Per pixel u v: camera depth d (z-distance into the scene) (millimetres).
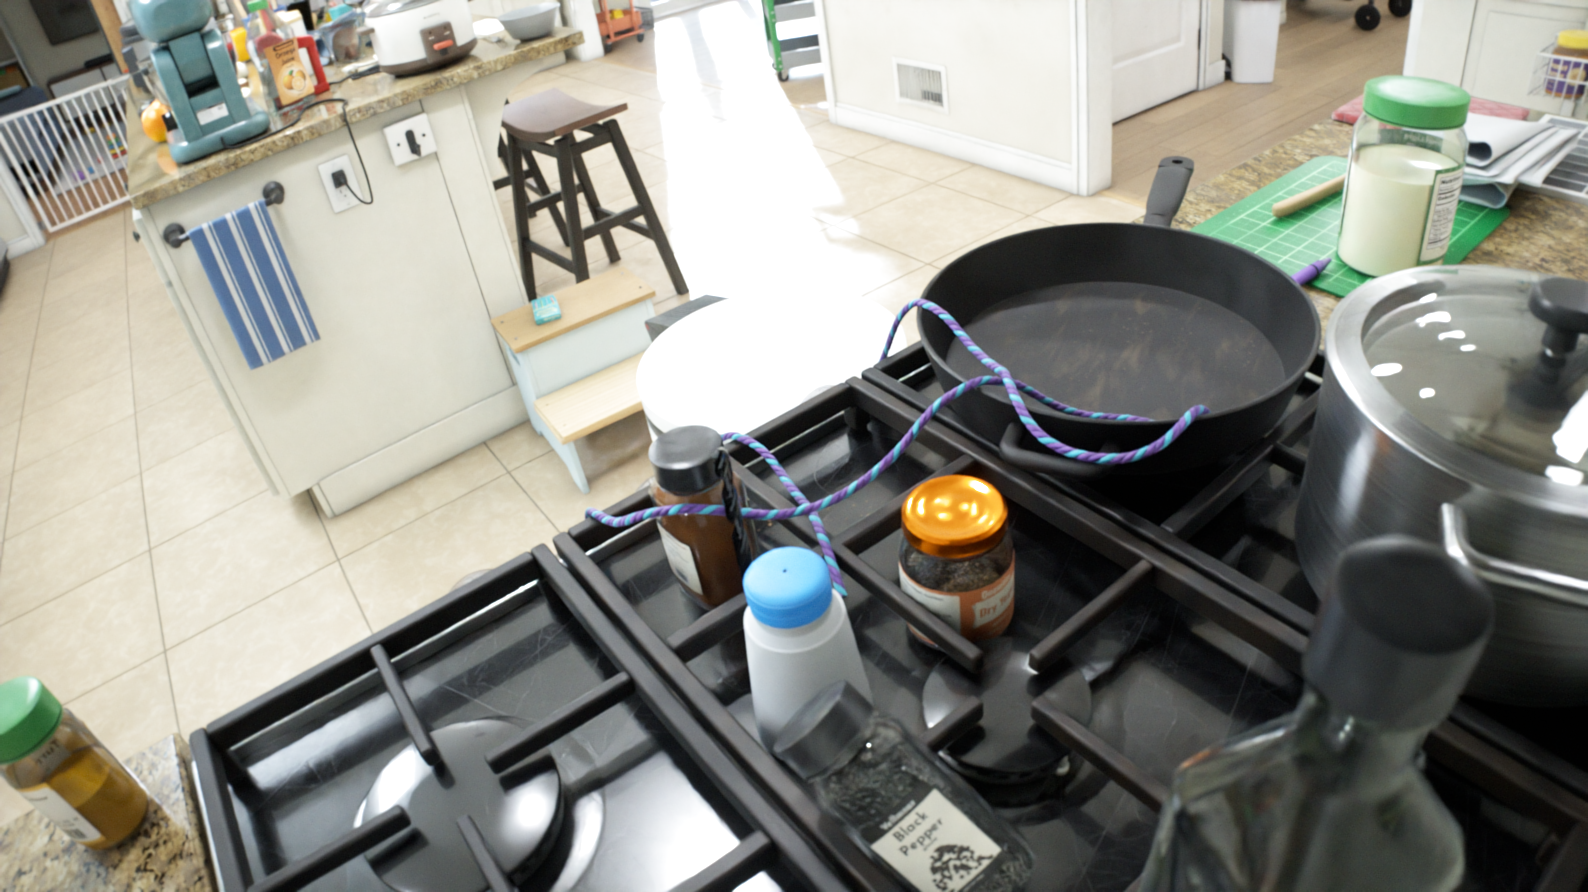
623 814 449
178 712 1722
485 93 2065
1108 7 2799
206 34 1673
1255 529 546
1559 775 342
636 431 2334
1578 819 326
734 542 509
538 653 546
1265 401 507
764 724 459
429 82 1914
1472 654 151
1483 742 362
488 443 2382
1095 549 522
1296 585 505
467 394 2314
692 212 3439
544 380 2178
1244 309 653
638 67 5456
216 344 1880
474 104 2060
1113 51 3483
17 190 4661
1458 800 380
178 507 2339
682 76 5126
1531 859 351
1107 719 456
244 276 1793
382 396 2175
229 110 1743
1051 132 3115
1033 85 3079
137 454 2610
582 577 541
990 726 439
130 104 2694
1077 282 726
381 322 2102
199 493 2381
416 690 532
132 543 2230
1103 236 711
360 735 507
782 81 4728
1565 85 1604
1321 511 430
